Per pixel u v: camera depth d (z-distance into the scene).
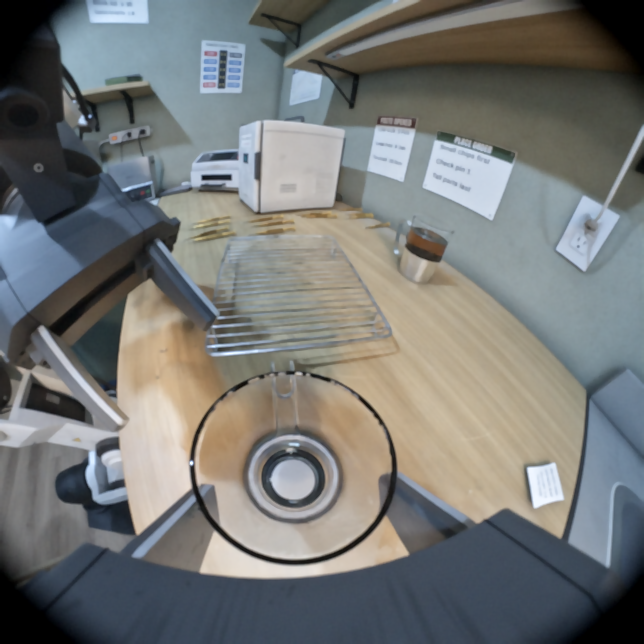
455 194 0.393
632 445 0.123
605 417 0.172
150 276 0.108
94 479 0.364
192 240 0.398
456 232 0.432
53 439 0.194
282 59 0.645
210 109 0.703
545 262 0.274
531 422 0.181
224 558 0.085
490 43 0.127
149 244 0.094
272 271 0.336
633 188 0.098
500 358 0.258
